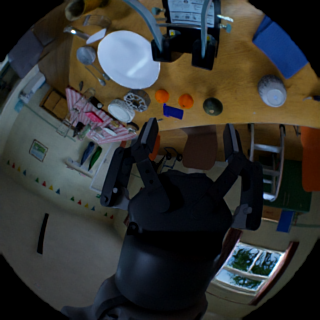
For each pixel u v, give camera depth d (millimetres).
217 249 51
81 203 3051
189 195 77
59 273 586
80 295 410
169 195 80
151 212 76
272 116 225
